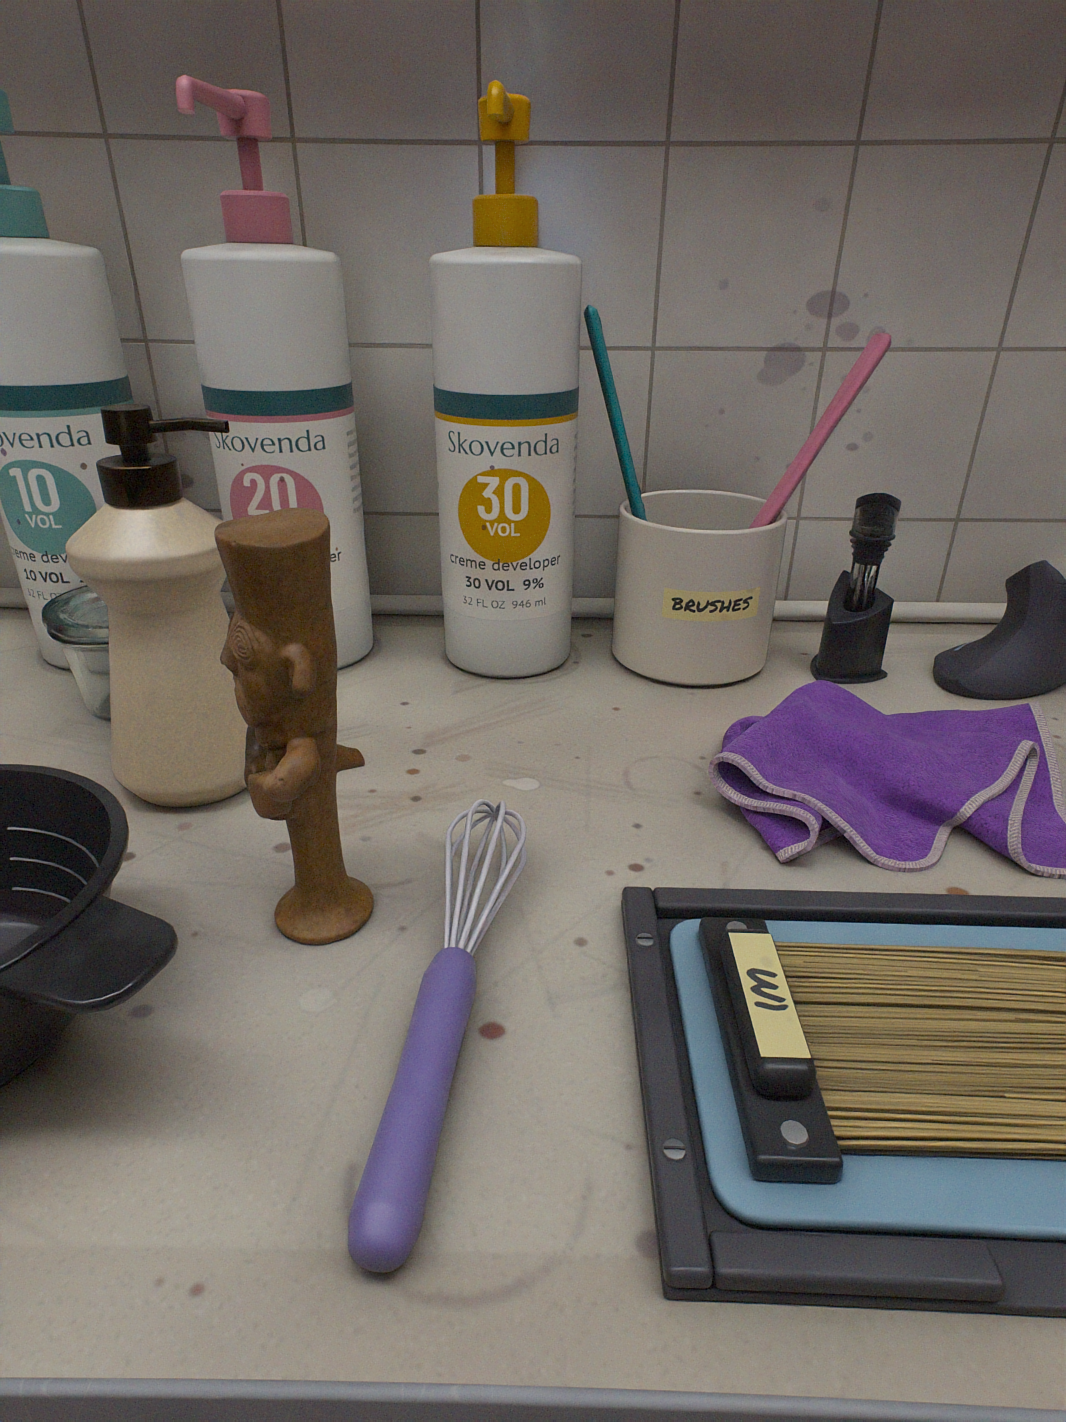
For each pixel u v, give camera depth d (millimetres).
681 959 308
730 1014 274
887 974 296
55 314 453
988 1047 269
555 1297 217
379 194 516
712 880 361
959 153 501
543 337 447
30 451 473
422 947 325
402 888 355
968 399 561
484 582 503
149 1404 200
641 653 525
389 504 600
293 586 266
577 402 487
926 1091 255
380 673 539
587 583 623
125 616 369
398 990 306
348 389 489
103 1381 201
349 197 517
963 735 430
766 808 380
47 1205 237
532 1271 222
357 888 343
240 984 308
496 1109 263
